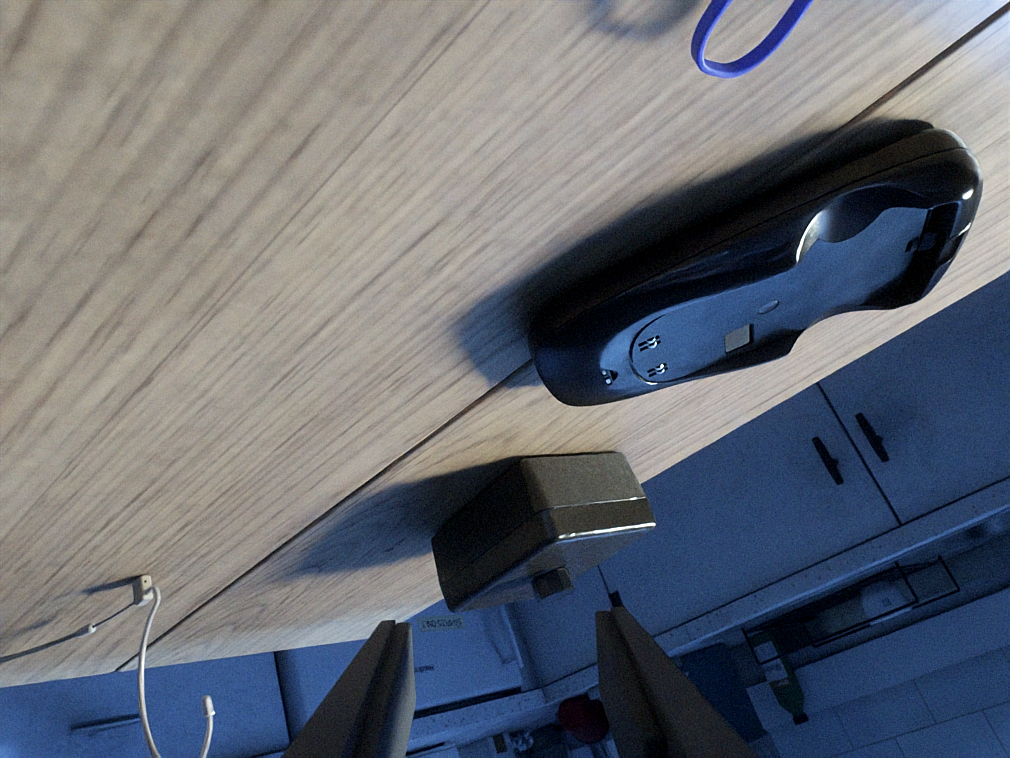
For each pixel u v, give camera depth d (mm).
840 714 1878
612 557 1678
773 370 305
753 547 1483
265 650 426
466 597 318
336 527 299
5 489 200
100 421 187
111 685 1131
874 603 1512
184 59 114
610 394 233
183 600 315
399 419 238
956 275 282
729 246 187
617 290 194
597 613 99
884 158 185
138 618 316
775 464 1480
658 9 135
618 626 93
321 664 1365
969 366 1295
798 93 166
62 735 1055
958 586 1617
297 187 143
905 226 199
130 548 255
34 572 248
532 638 1780
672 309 196
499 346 219
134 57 112
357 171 144
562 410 272
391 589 402
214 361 181
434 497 306
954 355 1312
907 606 1423
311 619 402
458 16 123
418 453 264
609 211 180
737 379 301
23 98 112
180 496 235
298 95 126
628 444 326
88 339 161
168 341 169
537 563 298
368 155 142
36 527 223
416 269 176
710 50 147
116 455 203
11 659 286
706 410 321
